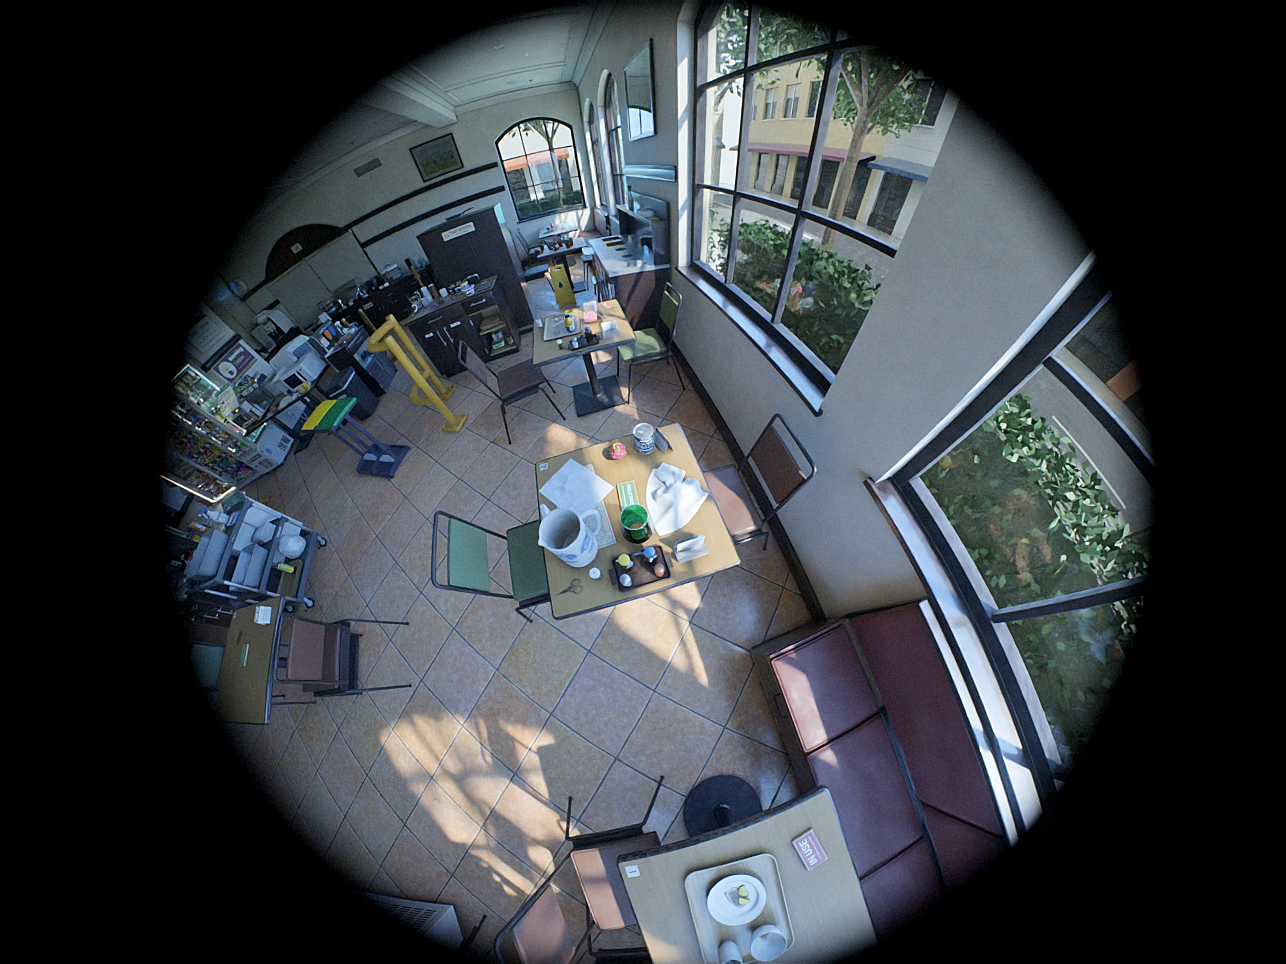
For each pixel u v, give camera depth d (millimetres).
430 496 2070
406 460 2303
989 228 282
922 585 733
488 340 2899
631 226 2573
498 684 1386
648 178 1696
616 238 2693
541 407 2490
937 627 638
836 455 1044
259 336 2841
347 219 2704
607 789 1106
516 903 730
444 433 2435
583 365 2773
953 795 491
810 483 1277
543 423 2382
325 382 3581
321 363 2260
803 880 450
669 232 1807
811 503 1310
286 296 2993
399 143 2205
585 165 3626
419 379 1925
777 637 1427
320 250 2796
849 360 822
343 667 1033
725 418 2073
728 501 1404
